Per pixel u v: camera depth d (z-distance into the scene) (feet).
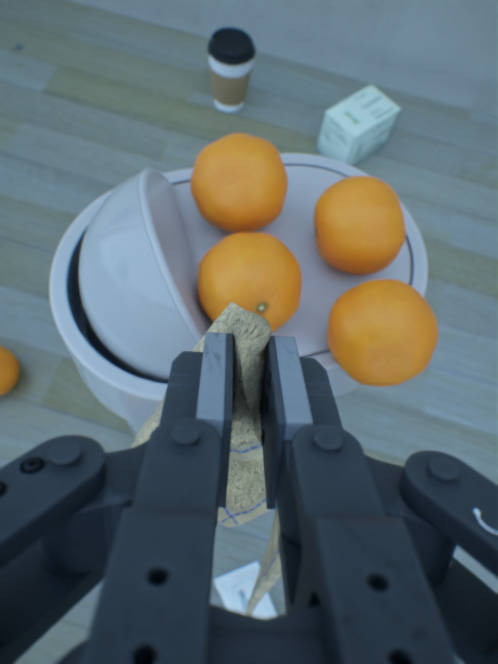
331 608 0.190
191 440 0.281
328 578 0.199
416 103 2.787
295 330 1.045
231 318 0.421
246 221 1.021
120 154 2.472
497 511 0.259
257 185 0.989
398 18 2.801
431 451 0.296
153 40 2.811
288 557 0.302
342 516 0.232
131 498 0.269
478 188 2.579
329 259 1.032
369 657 0.173
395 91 2.811
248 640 0.195
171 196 1.101
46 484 0.251
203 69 2.753
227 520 0.590
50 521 0.242
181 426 0.291
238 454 0.462
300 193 1.188
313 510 0.250
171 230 0.988
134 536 0.209
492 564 0.242
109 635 0.172
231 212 1.005
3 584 0.272
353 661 0.171
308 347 1.032
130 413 1.090
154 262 0.866
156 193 0.986
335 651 0.181
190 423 0.301
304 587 0.240
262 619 0.206
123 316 0.907
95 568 0.282
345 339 0.900
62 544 0.267
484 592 0.291
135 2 3.146
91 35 2.787
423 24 2.792
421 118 2.744
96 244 0.928
